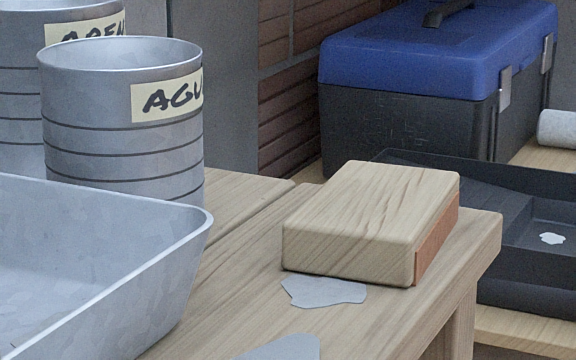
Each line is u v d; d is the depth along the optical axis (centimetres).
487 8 149.4
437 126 126.6
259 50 132.1
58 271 51.9
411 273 52.1
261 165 136.9
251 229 59.7
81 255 51.3
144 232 49.8
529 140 152.1
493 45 127.3
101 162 53.6
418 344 50.3
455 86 124.1
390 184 58.8
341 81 129.9
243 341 47.2
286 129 142.3
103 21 63.0
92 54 59.5
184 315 49.6
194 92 55.1
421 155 125.2
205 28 119.6
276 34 135.6
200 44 119.2
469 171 123.2
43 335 37.0
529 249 97.9
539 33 145.9
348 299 51.2
